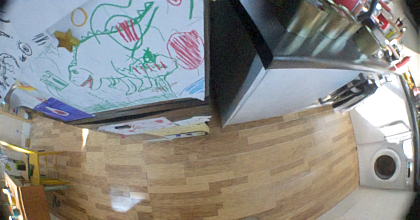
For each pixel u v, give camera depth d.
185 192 0.903
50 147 0.980
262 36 0.200
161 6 0.072
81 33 0.066
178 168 0.965
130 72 0.140
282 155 0.969
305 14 0.153
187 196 0.892
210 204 0.868
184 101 0.266
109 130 0.423
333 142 0.964
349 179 0.798
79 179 0.888
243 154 0.988
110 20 0.069
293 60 0.192
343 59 0.192
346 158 0.887
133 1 0.062
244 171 0.946
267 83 0.324
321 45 0.201
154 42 0.106
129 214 0.817
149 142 1.032
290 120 1.062
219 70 0.783
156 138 0.816
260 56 0.227
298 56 0.187
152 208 0.851
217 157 0.987
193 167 0.966
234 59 0.437
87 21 0.059
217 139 1.032
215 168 0.961
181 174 0.950
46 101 0.127
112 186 0.897
